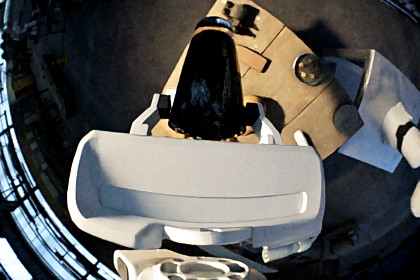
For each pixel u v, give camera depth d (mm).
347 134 343
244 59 384
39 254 1719
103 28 1514
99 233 58
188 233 64
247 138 507
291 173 96
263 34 343
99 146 92
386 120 268
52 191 3792
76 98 2638
